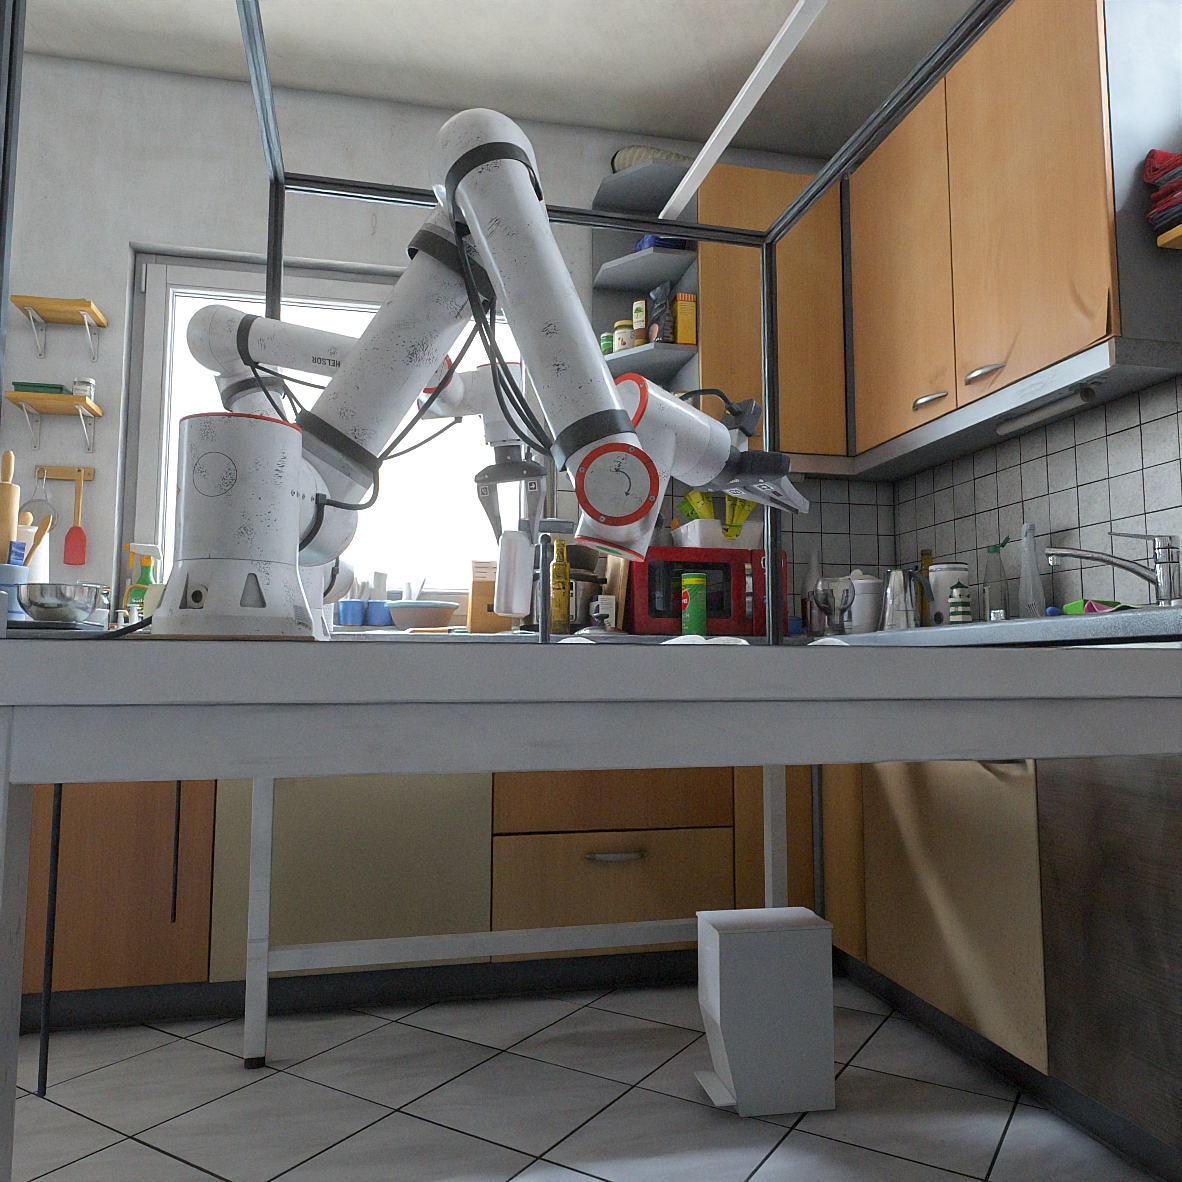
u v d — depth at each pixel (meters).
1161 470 2.062
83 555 2.533
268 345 1.550
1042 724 0.601
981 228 2.192
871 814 2.126
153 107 2.725
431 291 1.044
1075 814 1.504
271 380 1.688
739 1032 1.629
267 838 1.860
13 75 0.494
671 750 0.539
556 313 0.897
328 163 2.825
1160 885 1.338
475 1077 1.779
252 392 1.674
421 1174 1.433
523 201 0.915
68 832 1.986
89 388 2.534
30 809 0.488
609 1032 2.002
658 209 3.003
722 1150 1.506
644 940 2.027
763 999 1.641
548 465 2.936
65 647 0.458
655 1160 1.475
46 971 0.862
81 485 2.551
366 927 2.102
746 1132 1.565
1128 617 1.381
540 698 0.513
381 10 2.491
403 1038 1.969
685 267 2.807
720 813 2.311
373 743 0.499
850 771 2.226
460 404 1.649
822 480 3.091
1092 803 1.469
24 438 2.568
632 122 2.996
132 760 0.470
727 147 3.131
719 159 3.120
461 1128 1.578
